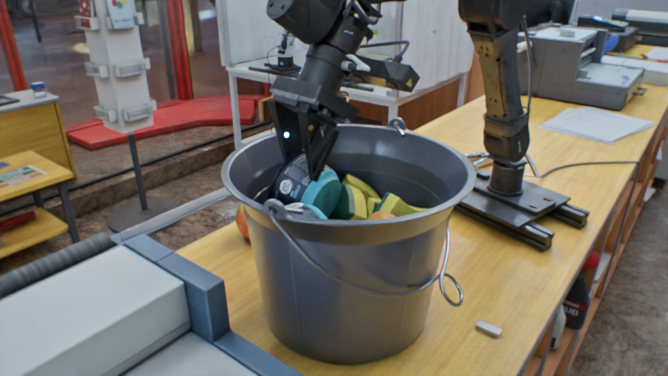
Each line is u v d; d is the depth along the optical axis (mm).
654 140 1706
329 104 586
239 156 647
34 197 2530
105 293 518
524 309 715
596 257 1353
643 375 1761
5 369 420
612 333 1963
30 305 499
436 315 703
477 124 1495
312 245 522
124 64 2363
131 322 495
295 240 528
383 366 615
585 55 1808
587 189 1085
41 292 518
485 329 668
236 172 624
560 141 1365
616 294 2192
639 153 1288
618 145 1341
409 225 508
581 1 4279
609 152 1292
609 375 1763
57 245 2532
